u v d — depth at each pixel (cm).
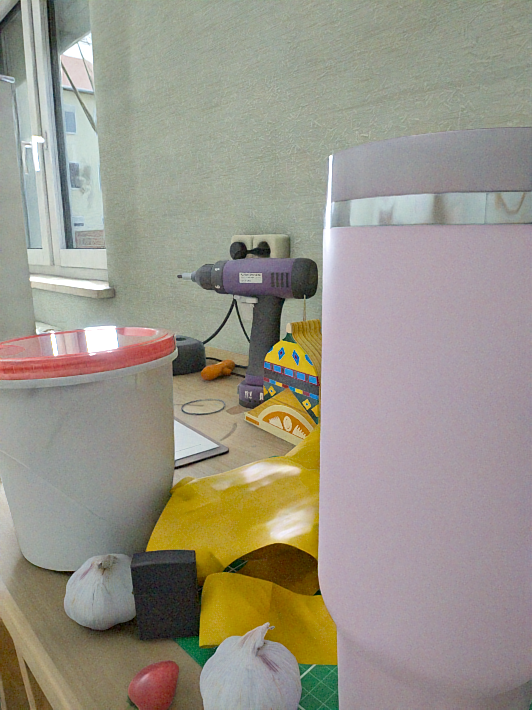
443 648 15.2
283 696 22.8
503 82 65.1
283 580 34.7
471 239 12.4
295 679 23.7
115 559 31.3
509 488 13.6
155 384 36.4
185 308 129.5
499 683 15.3
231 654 23.8
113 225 150.6
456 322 12.9
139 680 24.8
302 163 92.9
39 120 202.1
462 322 12.9
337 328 15.9
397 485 14.8
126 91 133.1
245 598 29.7
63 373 31.4
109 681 27.3
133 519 36.5
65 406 32.3
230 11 99.6
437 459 13.9
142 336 38.9
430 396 13.7
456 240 12.5
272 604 30.0
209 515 34.1
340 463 16.6
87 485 33.9
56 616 32.2
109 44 135.6
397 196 13.1
